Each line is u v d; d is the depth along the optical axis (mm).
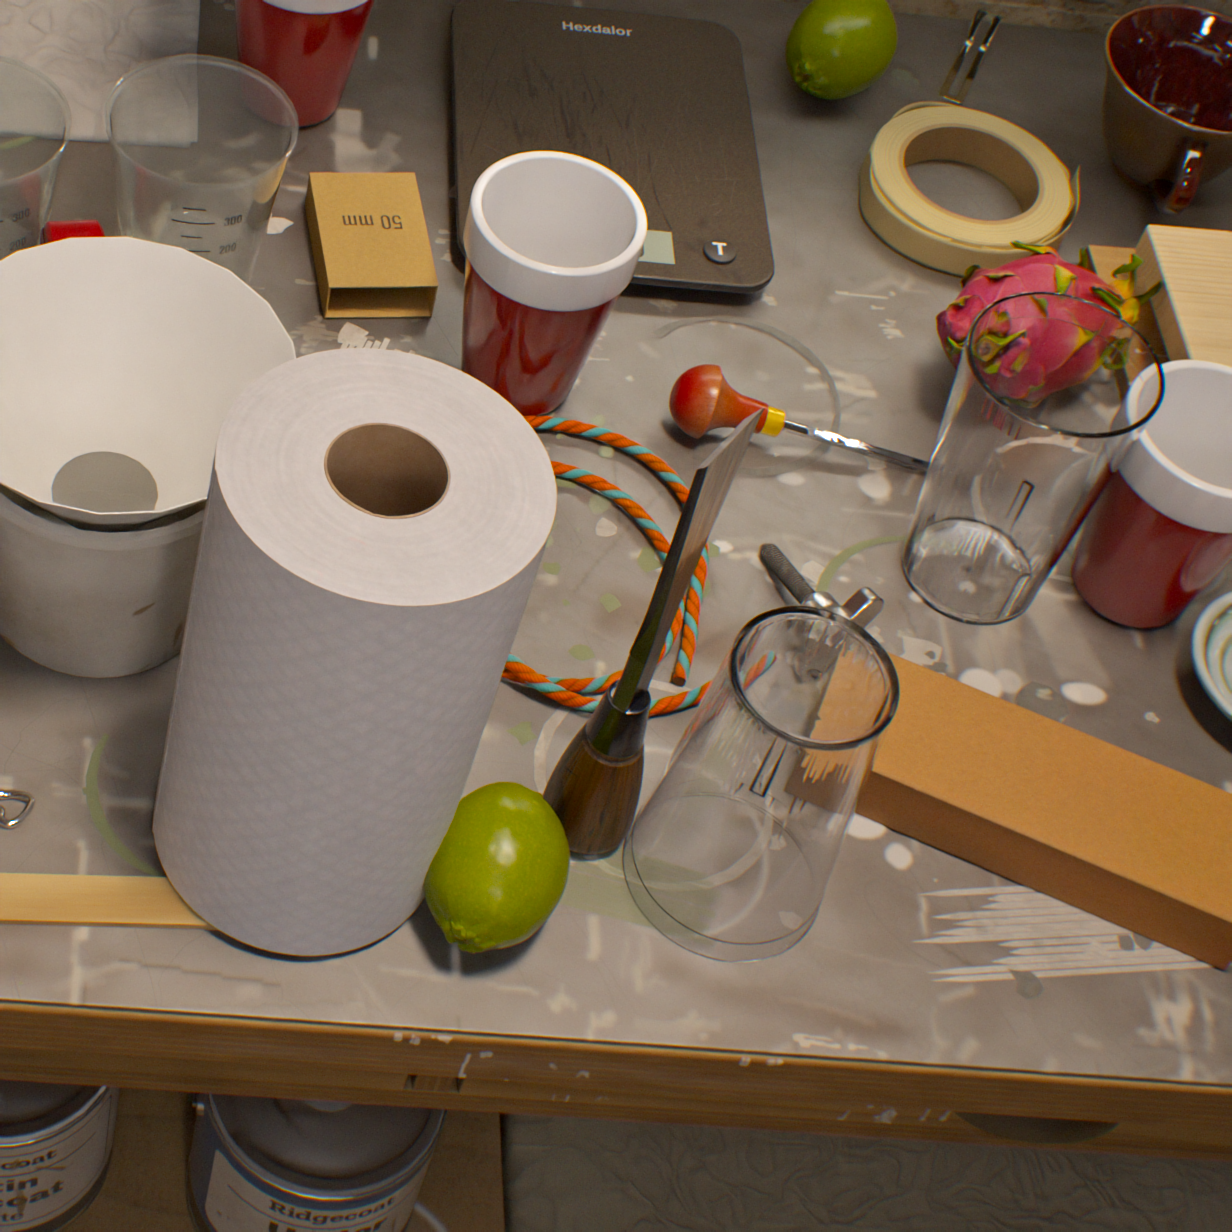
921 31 1431
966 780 1035
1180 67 1363
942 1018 997
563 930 1004
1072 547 1176
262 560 819
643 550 1143
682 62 1358
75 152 1279
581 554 1138
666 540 1139
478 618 830
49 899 982
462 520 839
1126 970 1023
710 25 1383
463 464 858
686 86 1345
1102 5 1436
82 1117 1455
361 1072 1118
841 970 1007
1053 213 1299
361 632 820
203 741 912
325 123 1317
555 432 1187
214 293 1031
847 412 1219
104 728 1044
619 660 1100
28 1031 971
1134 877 1013
